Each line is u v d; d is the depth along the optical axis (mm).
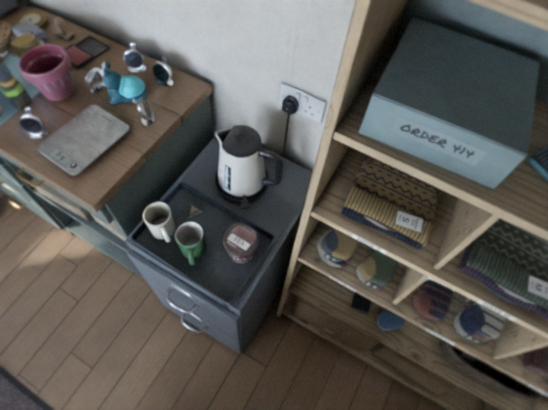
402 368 1495
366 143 631
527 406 1210
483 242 784
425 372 1403
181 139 1236
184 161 1326
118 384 1556
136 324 1687
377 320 1311
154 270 1143
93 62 1252
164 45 1229
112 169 1032
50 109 1134
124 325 1682
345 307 1356
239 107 1276
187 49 1186
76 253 1844
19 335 1630
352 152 980
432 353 1287
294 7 879
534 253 777
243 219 1163
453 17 686
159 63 1159
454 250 739
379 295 1075
